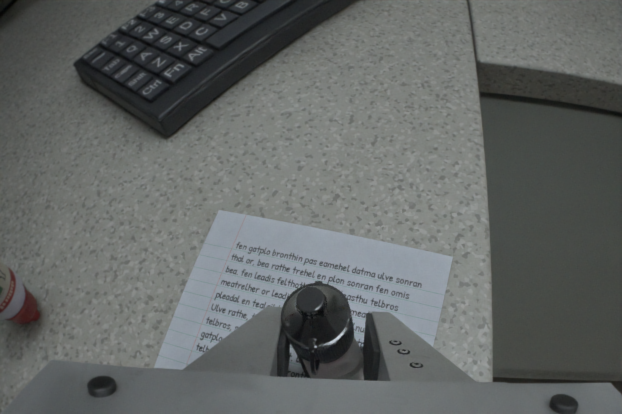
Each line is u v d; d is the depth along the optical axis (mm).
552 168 404
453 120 281
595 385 106
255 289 243
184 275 248
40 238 264
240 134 283
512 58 304
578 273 577
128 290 247
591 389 104
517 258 559
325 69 303
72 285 250
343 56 307
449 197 260
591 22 325
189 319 239
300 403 91
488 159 405
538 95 325
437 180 264
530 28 319
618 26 325
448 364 142
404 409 92
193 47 288
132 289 247
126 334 237
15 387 228
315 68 304
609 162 383
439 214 256
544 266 570
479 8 329
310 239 253
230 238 255
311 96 293
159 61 283
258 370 129
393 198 260
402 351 147
